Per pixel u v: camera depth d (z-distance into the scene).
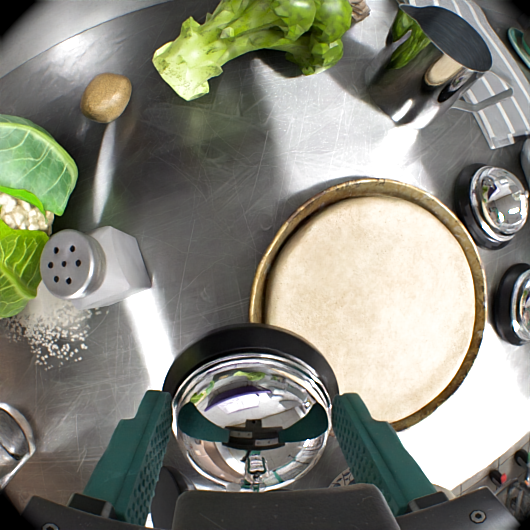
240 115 0.261
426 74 0.201
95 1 0.210
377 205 0.252
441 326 0.257
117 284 0.181
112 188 0.246
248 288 0.254
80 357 0.234
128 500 0.061
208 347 0.143
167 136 0.253
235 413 0.114
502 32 0.324
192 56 0.203
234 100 0.262
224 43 0.200
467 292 0.260
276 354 0.140
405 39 0.196
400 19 0.185
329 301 0.248
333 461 0.253
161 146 0.252
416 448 0.263
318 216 0.248
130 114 0.251
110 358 0.238
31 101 0.238
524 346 0.284
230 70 0.263
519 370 0.282
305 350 0.150
